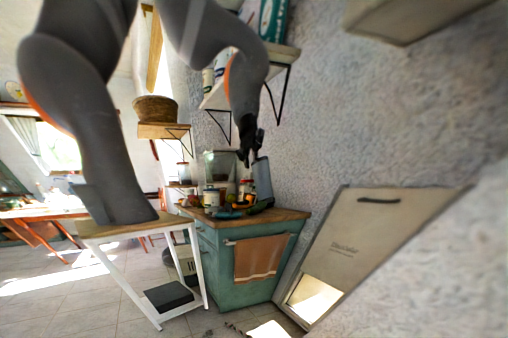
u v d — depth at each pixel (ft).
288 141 2.239
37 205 5.300
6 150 7.199
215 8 1.315
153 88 5.674
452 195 1.165
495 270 0.788
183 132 3.579
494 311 0.833
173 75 3.205
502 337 0.838
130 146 8.339
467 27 0.961
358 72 1.423
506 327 0.817
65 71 1.047
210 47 1.451
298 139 2.107
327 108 1.713
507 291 0.780
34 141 7.314
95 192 1.641
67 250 8.074
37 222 6.252
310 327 3.056
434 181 1.264
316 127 1.868
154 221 1.992
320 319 2.749
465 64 1.005
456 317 0.959
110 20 1.152
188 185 4.074
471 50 0.974
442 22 0.984
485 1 0.872
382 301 1.283
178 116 3.727
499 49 0.909
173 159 7.721
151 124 3.078
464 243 0.839
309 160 2.072
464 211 0.807
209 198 2.237
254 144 1.928
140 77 5.689
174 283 3.757
